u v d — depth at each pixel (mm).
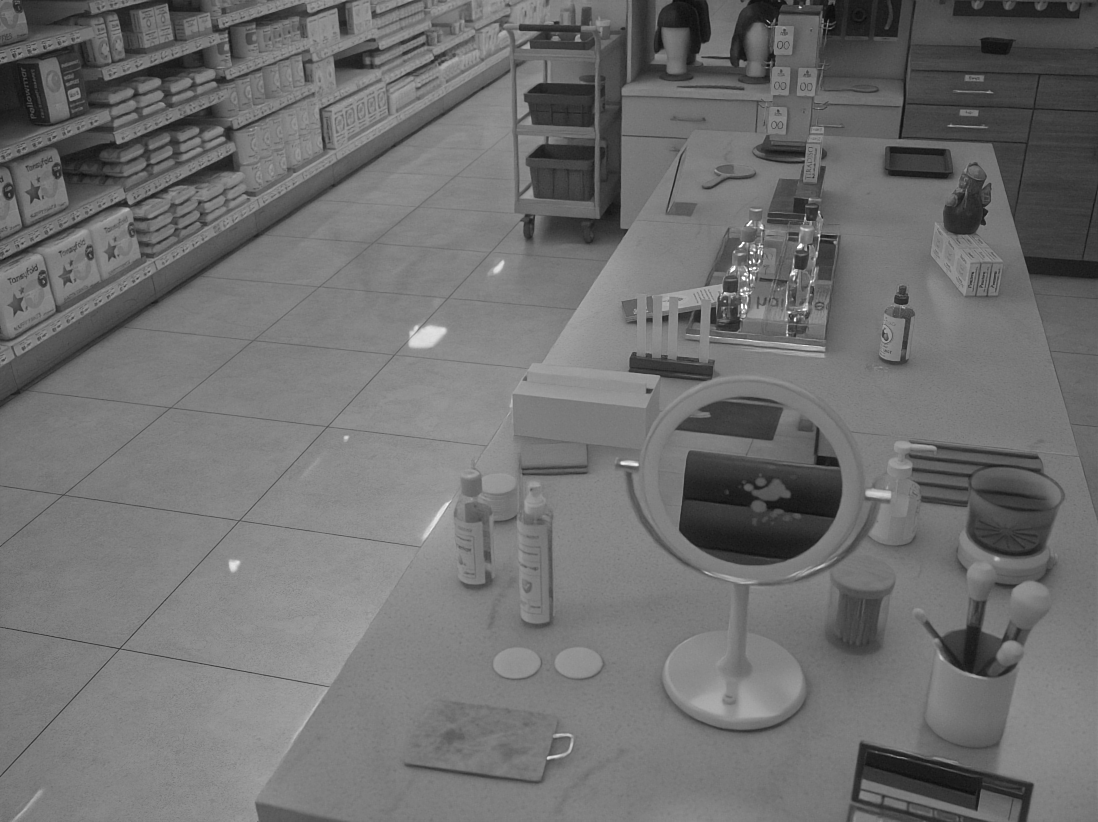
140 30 4694
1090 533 1556
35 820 2331
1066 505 1620
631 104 5052
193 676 2718
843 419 1863
